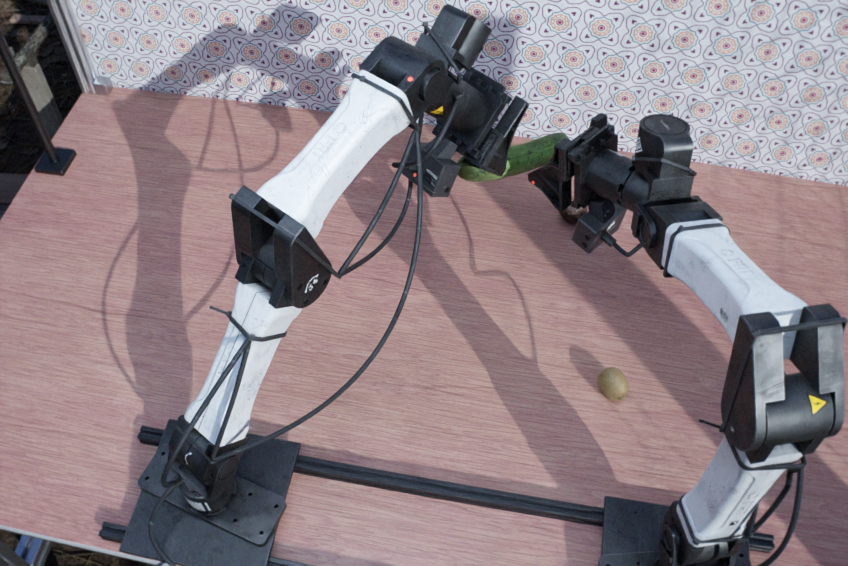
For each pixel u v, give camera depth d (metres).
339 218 1.357
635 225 0.871
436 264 1.298
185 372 1.178
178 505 1.018
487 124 0.962
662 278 1.281
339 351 1.199
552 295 1.261
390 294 1.262
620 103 1.369
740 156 1.408
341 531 1.035
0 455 1.096
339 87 1.464
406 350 1.200
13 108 2.651
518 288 1.269
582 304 1.250
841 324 0.652
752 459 0.688
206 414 0.908
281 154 1.449
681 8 1.195
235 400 0.897
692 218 0.833
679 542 0.868
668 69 1.291
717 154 1.416
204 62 1.474
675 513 0.875
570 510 1.034
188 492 0.968
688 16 1.203
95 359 1.191
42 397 1.152
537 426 1.125
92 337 1.214
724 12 1.184
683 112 1.356
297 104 1.519
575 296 1.260
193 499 0.969
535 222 1.351
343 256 1.308
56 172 1.414
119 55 1.497
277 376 1.174
